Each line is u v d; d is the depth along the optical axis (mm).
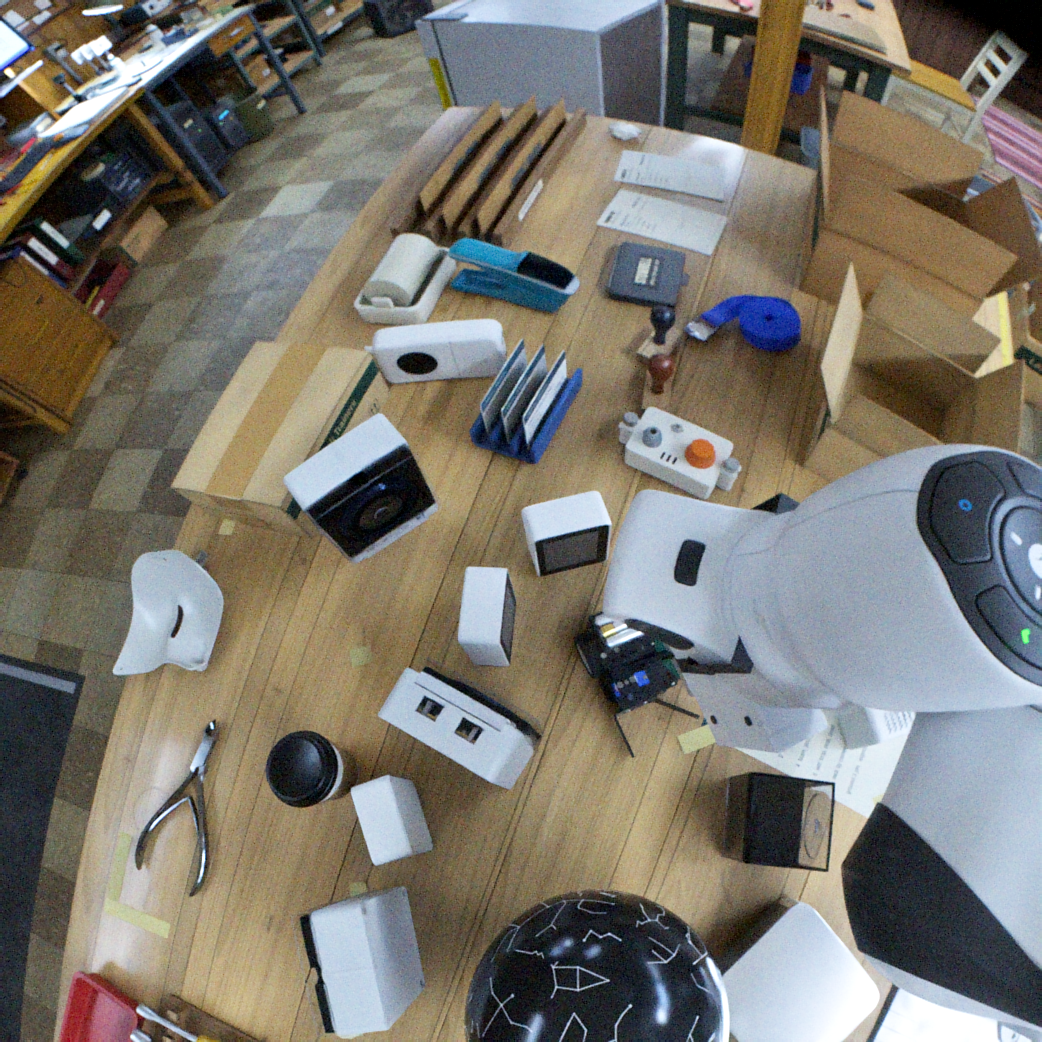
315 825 637
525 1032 399
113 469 1539
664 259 452
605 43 390
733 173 402
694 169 411
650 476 525
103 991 679
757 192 405
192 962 686
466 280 504
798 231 413
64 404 1451
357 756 619
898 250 296
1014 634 109
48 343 1221
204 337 1421
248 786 644
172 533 1536
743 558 214
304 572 601
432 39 446
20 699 1699
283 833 644
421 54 982
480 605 490
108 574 1589
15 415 1448
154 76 561
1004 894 163
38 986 1835
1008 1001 166
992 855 165
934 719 190
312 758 517
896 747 521
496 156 427
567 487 542
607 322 497
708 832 570
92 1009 721
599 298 491
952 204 262
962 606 114
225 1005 685
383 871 631
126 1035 716
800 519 167
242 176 1267
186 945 684
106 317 1458
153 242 1363
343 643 605
